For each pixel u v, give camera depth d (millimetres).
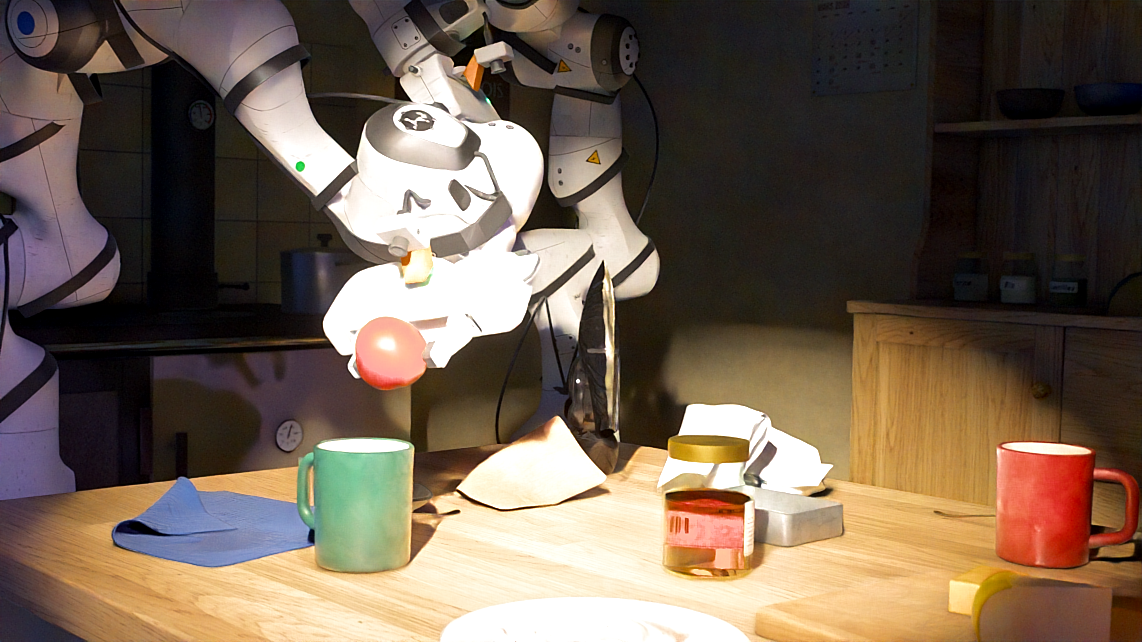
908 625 910
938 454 2734
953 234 3067
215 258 3359
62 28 1390
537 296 2065
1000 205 3078
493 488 1388
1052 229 2990
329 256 2981
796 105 3503
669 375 3844
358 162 1360
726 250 3683
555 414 2106
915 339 2757
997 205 3083
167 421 2622
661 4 3831
